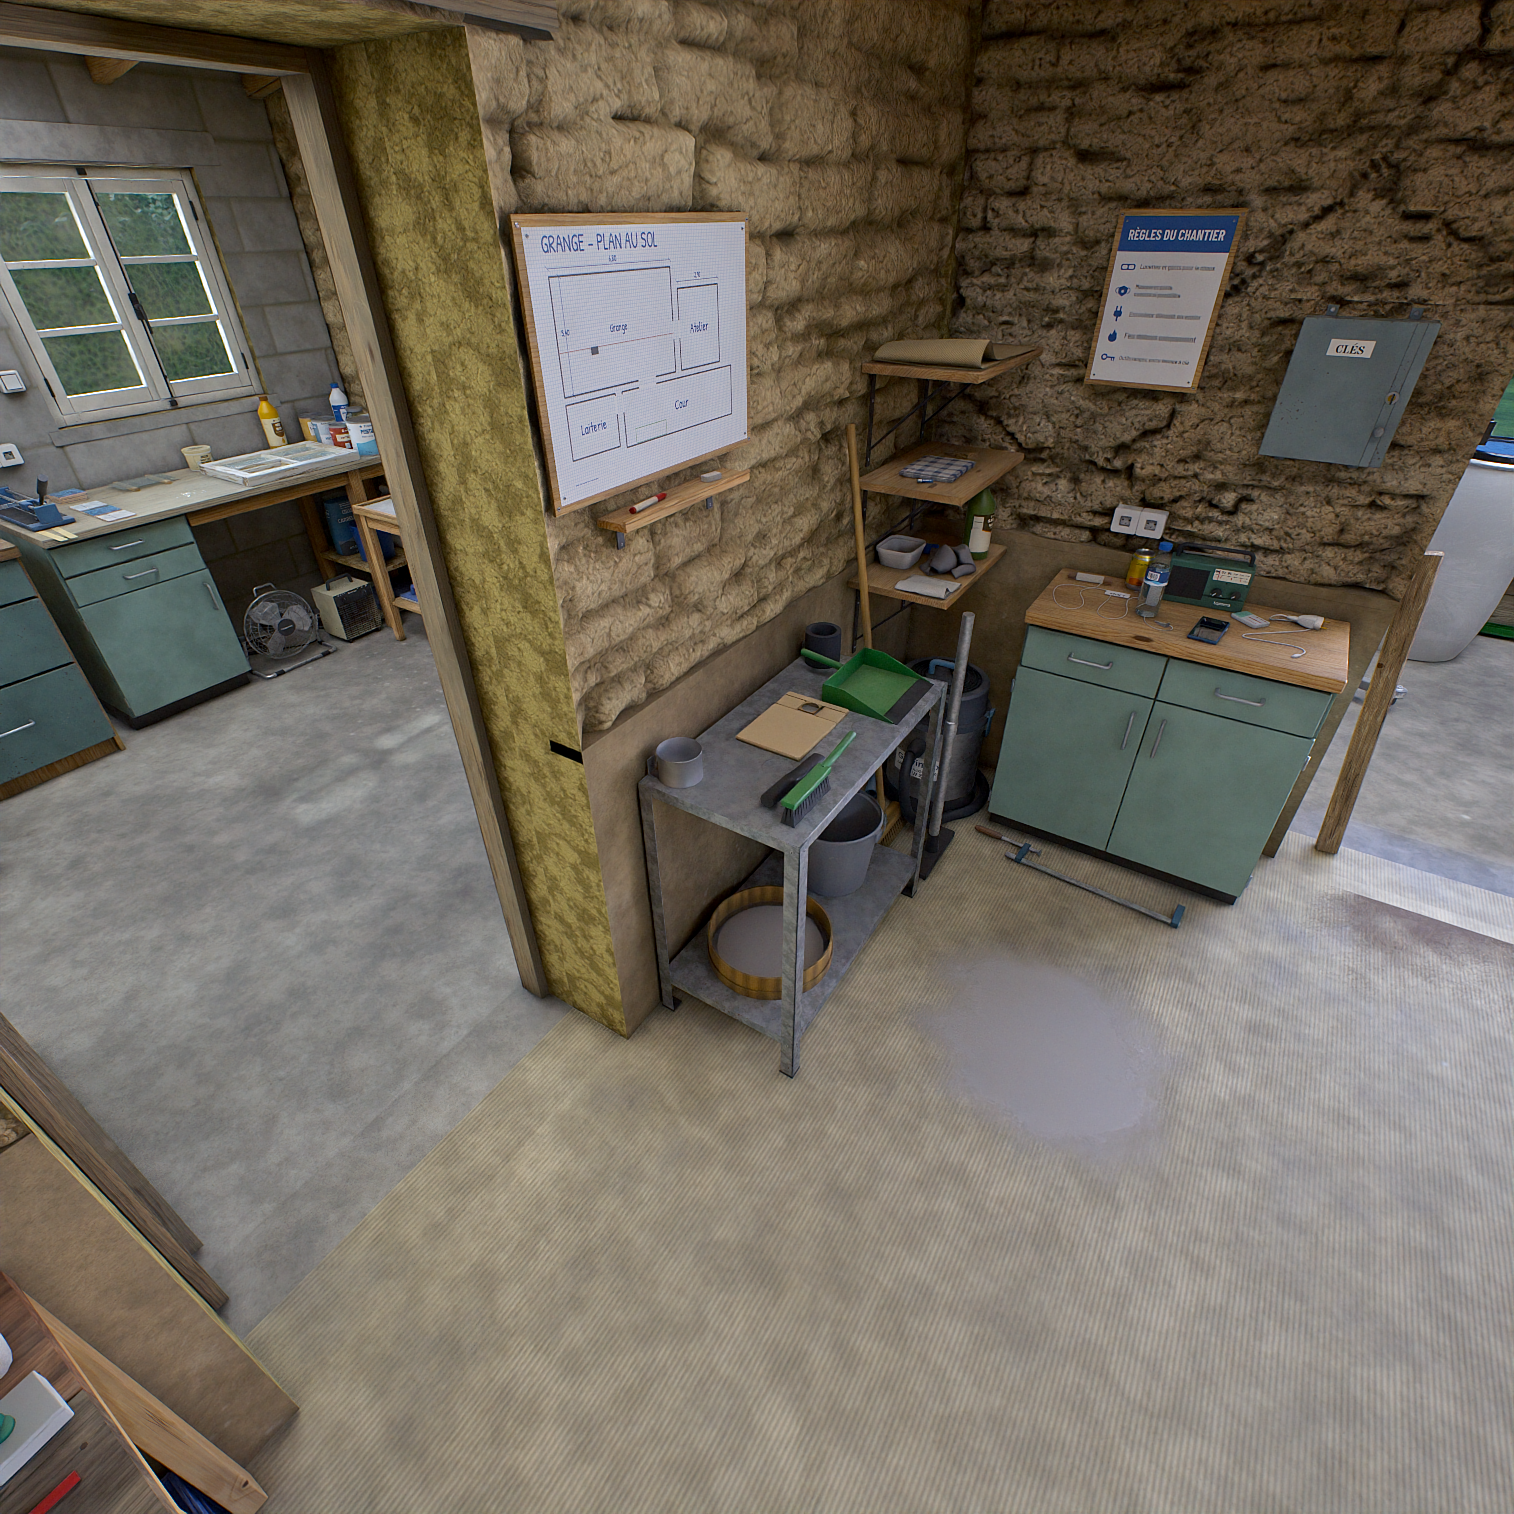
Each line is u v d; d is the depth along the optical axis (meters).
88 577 3.038
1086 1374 1.505
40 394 3.180
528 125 1.111
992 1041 2.104
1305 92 1.808
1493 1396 1.473
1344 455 2.006
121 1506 0.765
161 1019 2.180
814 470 2.117
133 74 3.125
